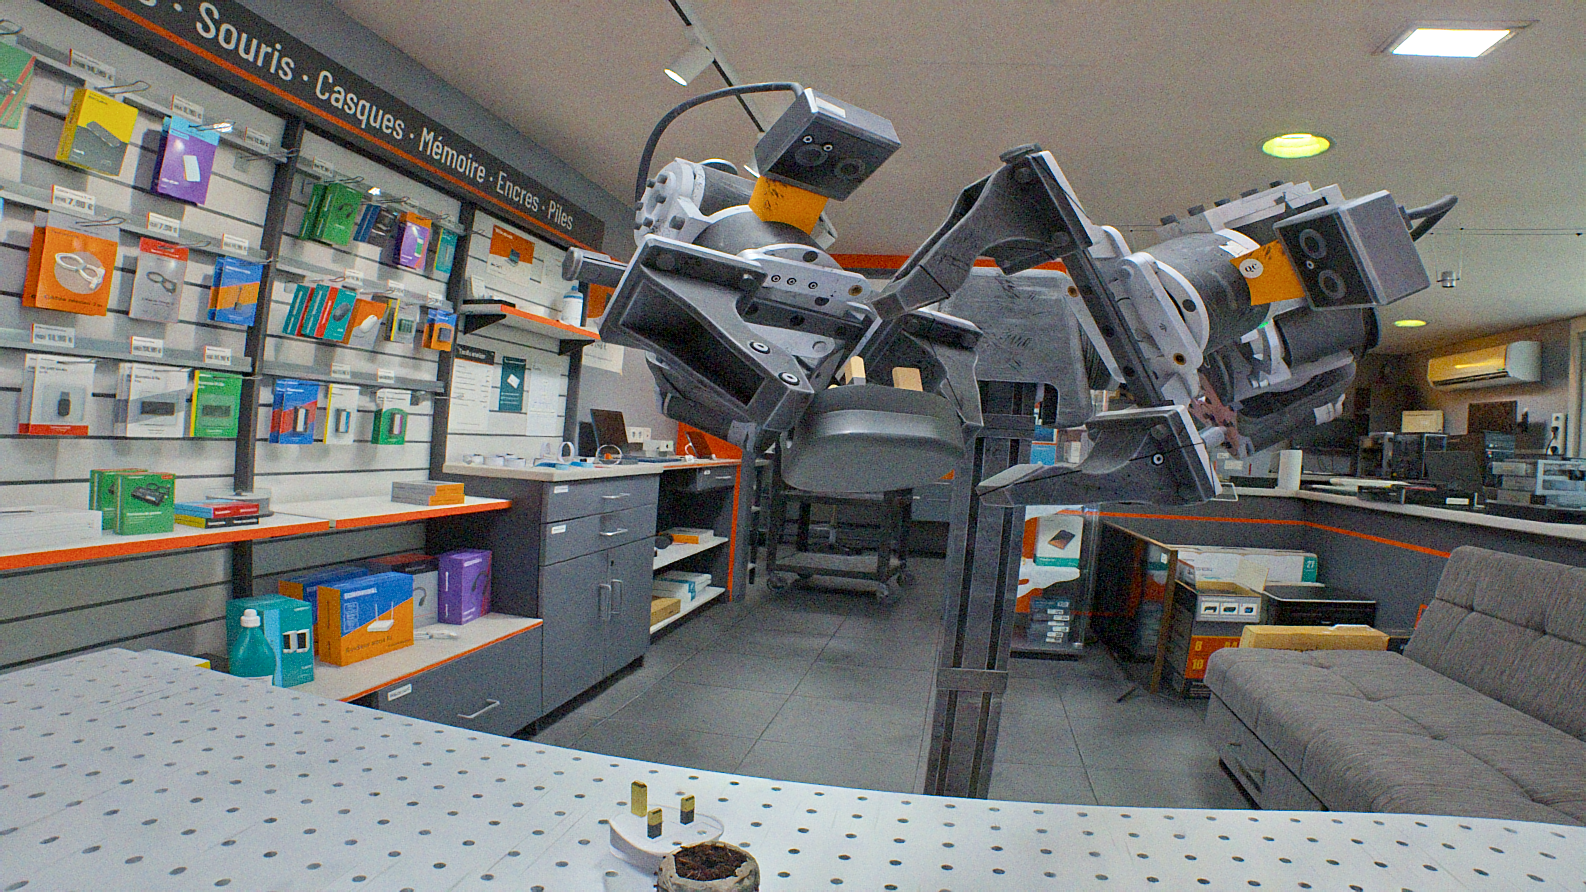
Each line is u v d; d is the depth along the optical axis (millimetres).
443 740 474
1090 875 348
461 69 1945
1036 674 2999
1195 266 279
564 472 2137
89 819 318
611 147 2601
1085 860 364
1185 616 2772
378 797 380
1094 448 301
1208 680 2056
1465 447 4152
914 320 306
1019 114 2151
